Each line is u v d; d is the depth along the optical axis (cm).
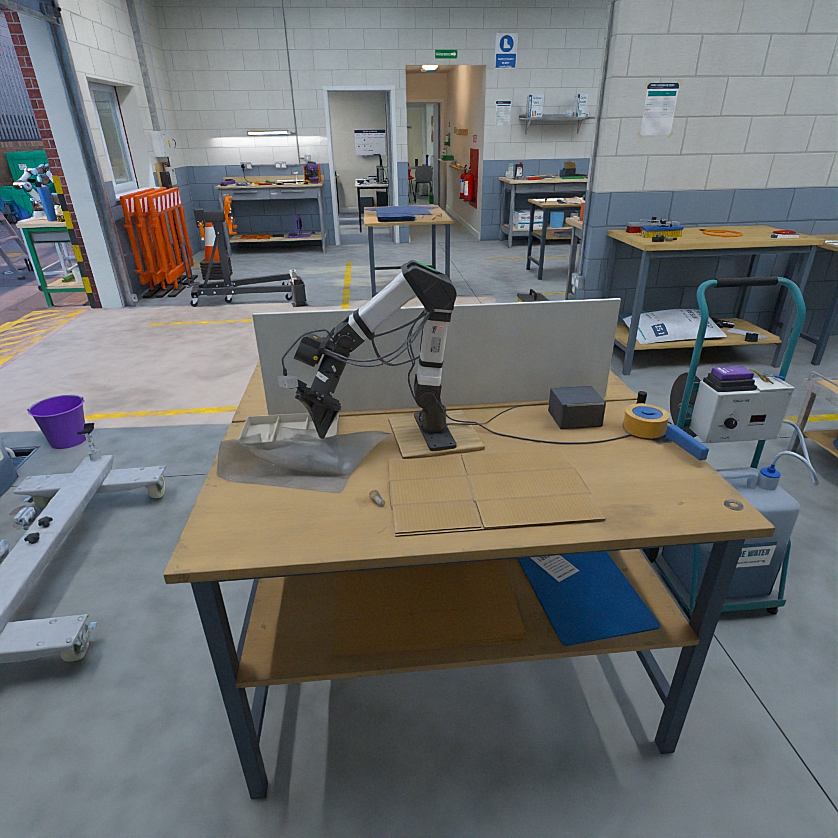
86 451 298.2
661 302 418.2
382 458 136.2
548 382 161.2
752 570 183.7
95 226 510.4
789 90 358.6
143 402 351.9
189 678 173.0
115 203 542.7
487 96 759.9
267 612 136.9
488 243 826.9
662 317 389.0
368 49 722.0
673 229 356.8
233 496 122.8
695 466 131.1
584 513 114.5
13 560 193.1
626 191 378.3
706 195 384.5
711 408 175.2
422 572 145.6
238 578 103.4
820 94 361.6
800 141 374.0
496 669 174.3
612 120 356.6
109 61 547.2
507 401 162.8
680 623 132.1
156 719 161.0
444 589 140.1
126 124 619.7
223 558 105.0
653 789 142.1
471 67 840.9
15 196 1088.0
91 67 509.5
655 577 145.7
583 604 137.3
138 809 139.6
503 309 149.6
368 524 113.4
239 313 523.0
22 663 178.7
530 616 134.7
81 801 141.4
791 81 356.2
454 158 1042.5
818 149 377.5
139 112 616.0
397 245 822.6
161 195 559.3
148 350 436.6
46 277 667.4
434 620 131.3
